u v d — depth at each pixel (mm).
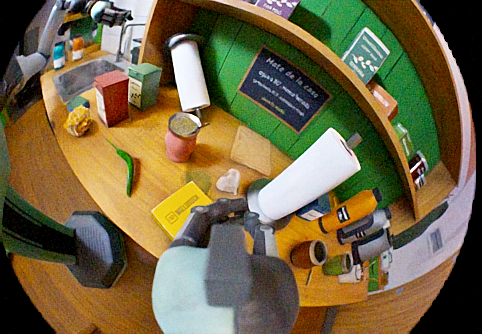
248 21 323
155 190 295
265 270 57
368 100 207
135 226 228
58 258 179
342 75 226
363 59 189
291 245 357
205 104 453
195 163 391
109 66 522
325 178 226
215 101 609
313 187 248
